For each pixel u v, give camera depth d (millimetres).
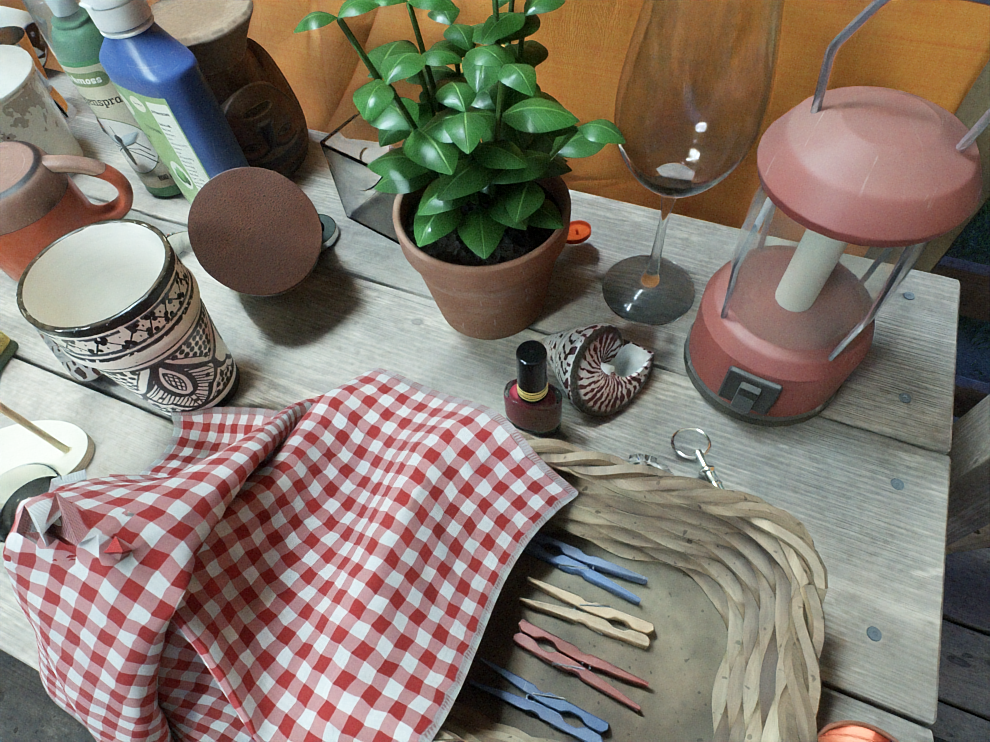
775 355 348
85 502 236
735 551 320
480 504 322
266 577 289
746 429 402
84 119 636
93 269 380
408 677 266
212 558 268
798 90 493
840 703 318
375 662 266
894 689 319
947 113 273
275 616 283
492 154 303
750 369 359
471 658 284
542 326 458
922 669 323
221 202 404
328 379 445
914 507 368
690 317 454
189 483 259
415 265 386
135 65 388
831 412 406
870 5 236
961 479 545
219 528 273
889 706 316
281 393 441
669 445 400
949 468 380
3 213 452
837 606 342
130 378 369
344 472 335
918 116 263
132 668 243
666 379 426
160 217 553
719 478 386
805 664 254
